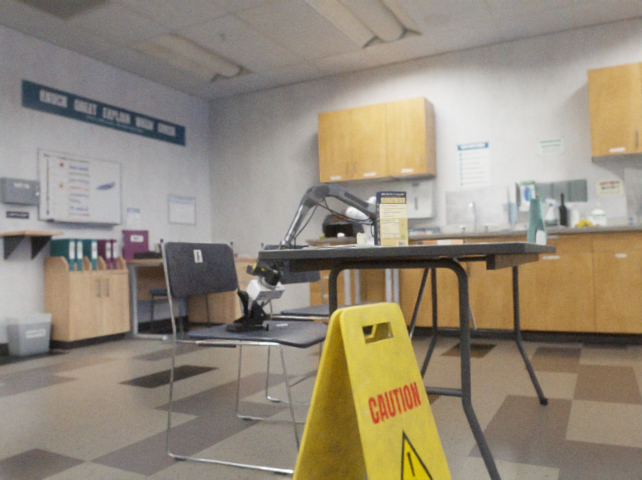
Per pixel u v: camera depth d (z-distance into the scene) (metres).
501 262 1.435
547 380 2.933
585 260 4.025
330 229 5.524
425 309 4.606
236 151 6.317
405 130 4.994
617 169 4.451
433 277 2.703
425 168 4.898
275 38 4.714
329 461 1.161
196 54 5.092
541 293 4.168
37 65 4.510
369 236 4.521
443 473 1.120
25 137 4.396
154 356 4.007
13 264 4.268
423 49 5.046
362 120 5.202
